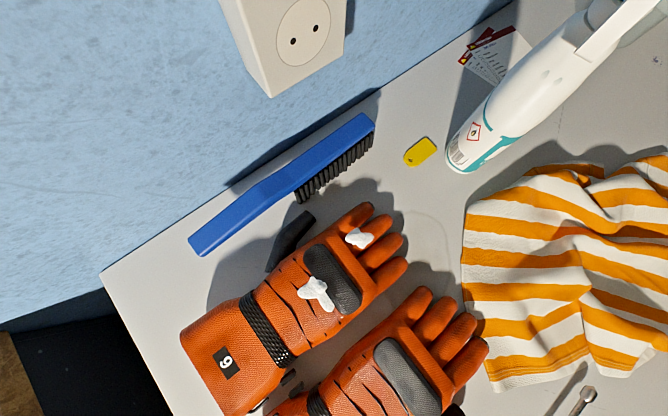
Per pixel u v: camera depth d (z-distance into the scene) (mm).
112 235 294
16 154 169
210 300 327
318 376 308
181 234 347
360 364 267
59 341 358
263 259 341
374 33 300
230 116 262
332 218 358
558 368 313
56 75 150
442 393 260
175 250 341
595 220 332
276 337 269
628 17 160
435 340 295
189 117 231
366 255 310
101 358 394
